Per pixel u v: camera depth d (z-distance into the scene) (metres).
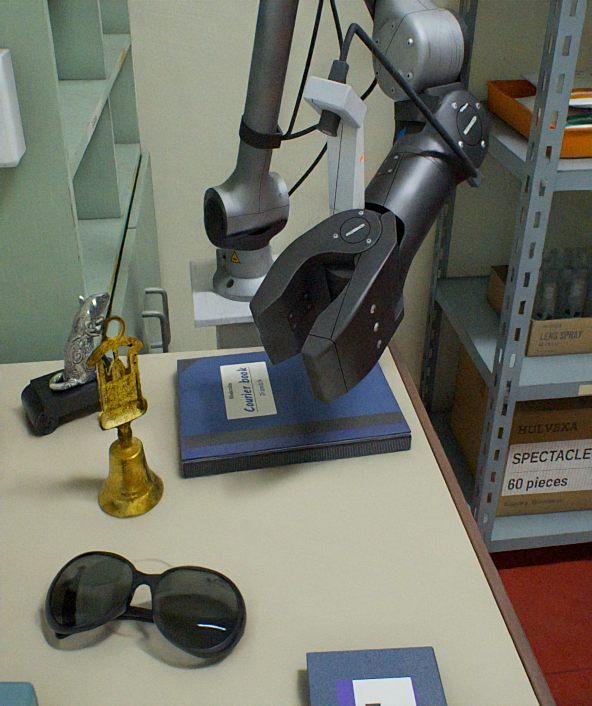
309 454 0.600
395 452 0.618
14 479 0.585
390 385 0.702
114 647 0.456
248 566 0.512
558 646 1.443
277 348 0.566
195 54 1.430
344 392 0.546
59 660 0.448
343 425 0.621
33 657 0.450
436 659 0.451
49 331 0.763
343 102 0.481
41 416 0.624
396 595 0.492
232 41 1.428
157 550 0.524
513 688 0.435
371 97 1.517
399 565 0.514
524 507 1.574
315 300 0.570
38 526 0.542
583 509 1.597
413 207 0.565
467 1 1.405
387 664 0.430
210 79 1.455
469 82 1.531
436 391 1.893
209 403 0.646
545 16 1.490
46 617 0.459
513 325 1.275
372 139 1.559
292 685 0.435
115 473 0.547
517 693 0.432
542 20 1.493
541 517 1.582
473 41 1.493
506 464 1.512
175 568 0.470
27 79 0.646
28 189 0.691
